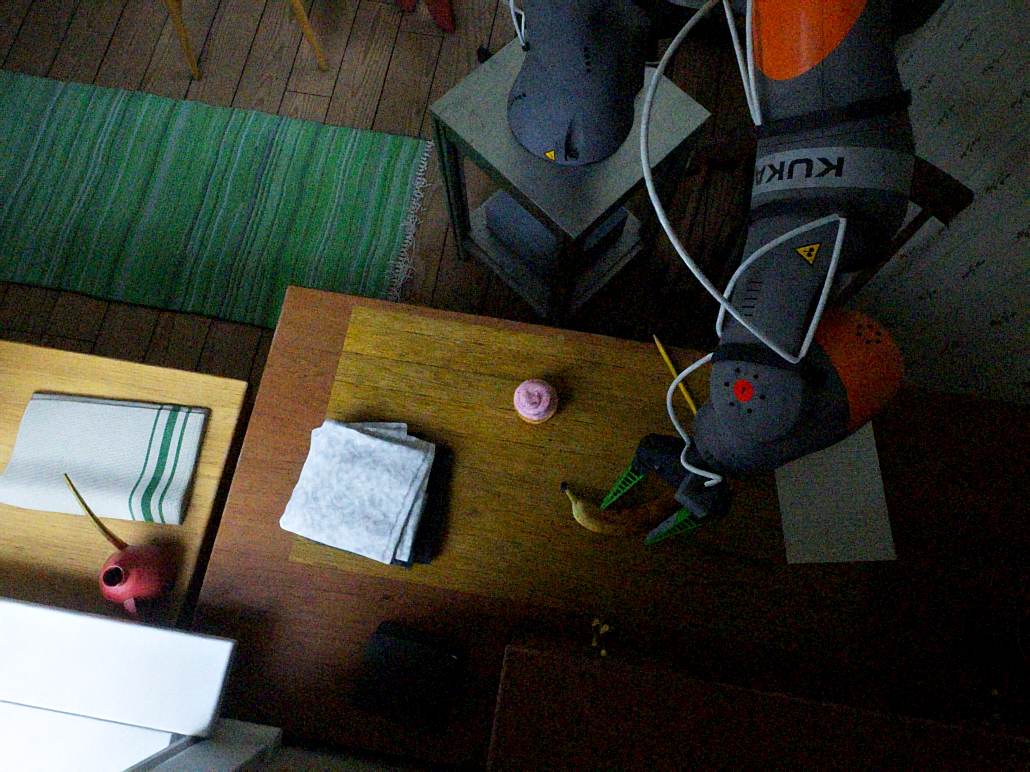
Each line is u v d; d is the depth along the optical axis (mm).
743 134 918
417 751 780
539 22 911
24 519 857
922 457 885
